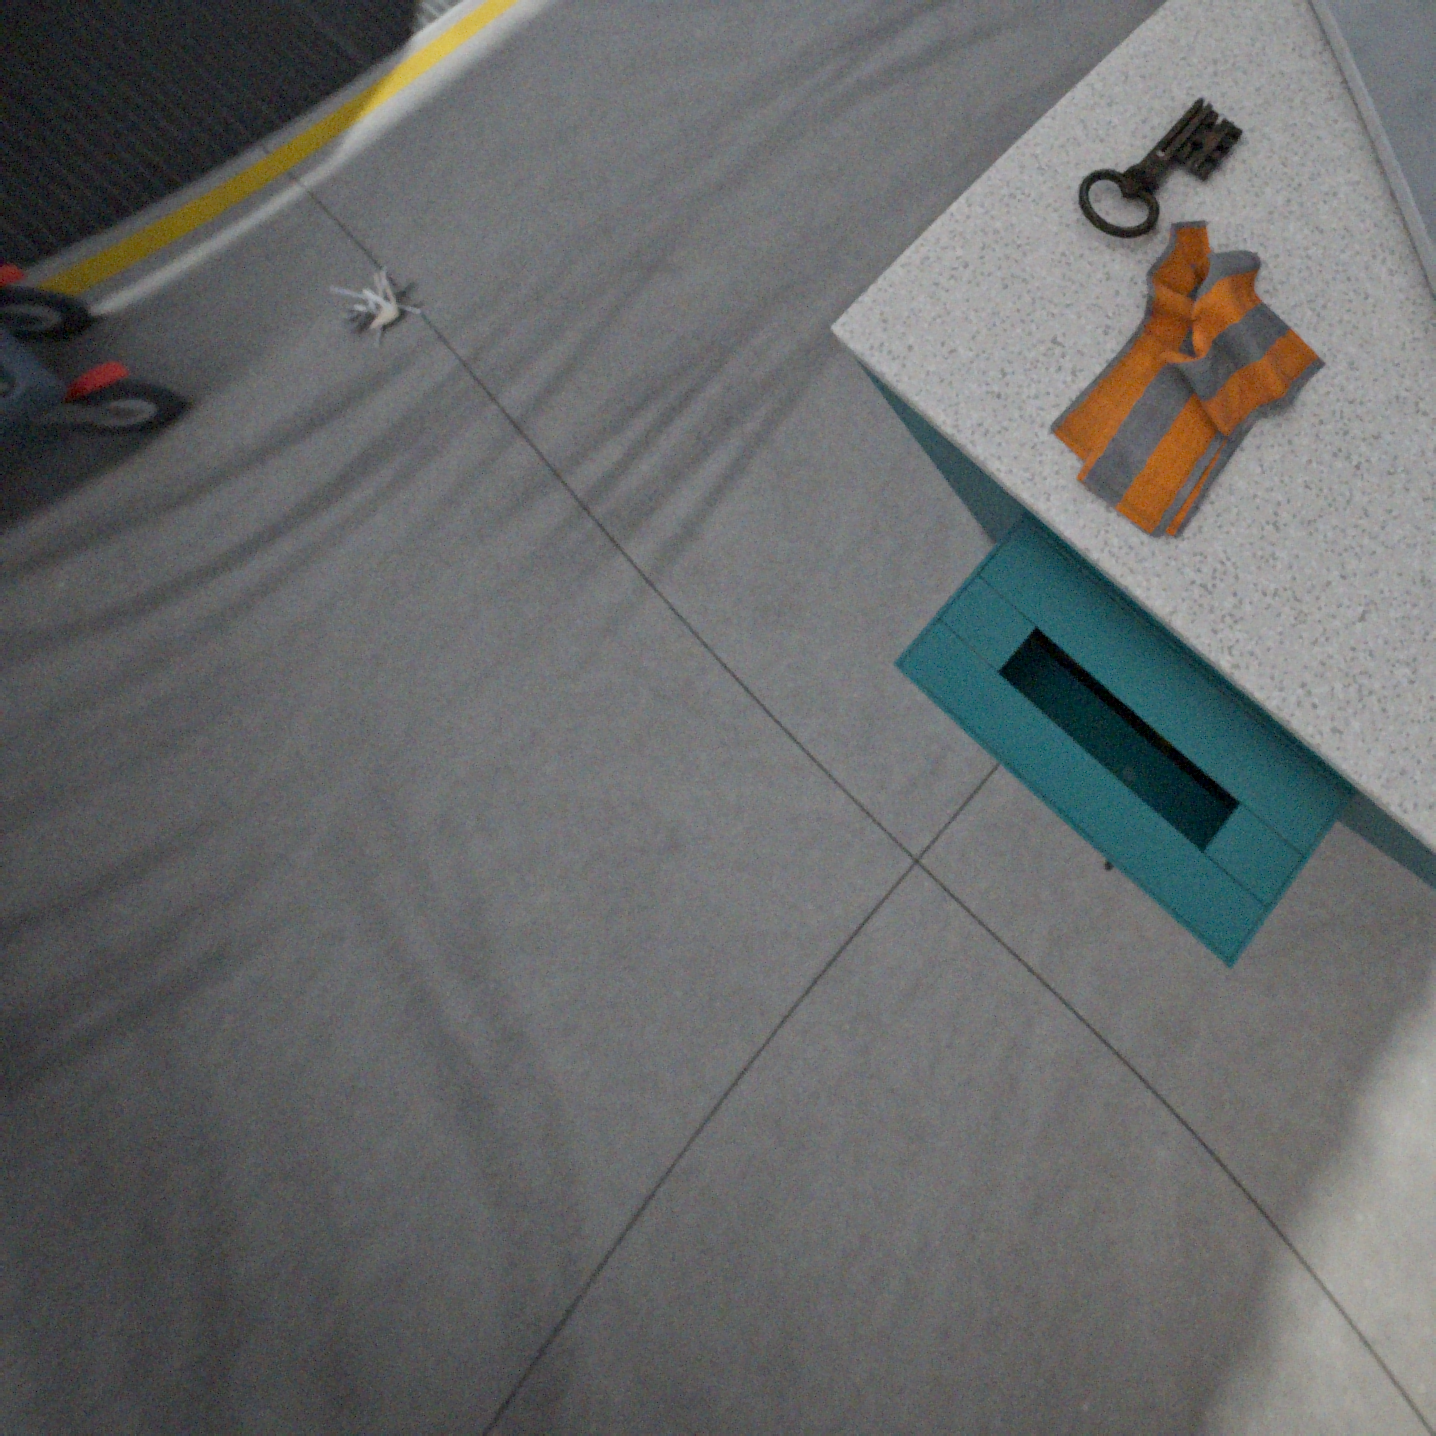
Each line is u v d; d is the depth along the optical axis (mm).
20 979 1155
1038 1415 972
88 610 1314
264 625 1297
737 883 1159
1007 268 466
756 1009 1103
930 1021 1095
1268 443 430
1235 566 409
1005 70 1636
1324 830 428
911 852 1172
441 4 1755
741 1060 1083
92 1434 1020
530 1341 1009
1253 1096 1058
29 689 1277
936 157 1568
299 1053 1107
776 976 1117
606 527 1343
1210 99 503
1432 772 374
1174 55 515
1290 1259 1007
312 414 1422
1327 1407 972
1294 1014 1089
